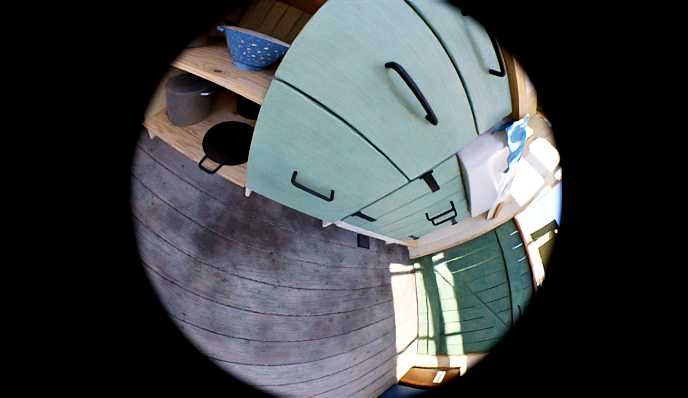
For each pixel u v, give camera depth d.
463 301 0.504
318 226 0.627
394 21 0.068
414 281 0.948
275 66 0.289
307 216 0.613
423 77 0.132
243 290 0.275
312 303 0.403
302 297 0.395
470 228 0.730
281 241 0.469
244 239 0.371
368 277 0.659
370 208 0.448
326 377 0.182
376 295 0.620
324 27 0.083
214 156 0.301
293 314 0.332
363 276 0.641
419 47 0.094
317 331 0.334
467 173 0.248
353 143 0.249
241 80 0.155
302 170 0.311
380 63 0.127
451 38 0.062
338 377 0.197
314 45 0.106
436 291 0.716
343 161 0.287
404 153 0.260
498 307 0.248
